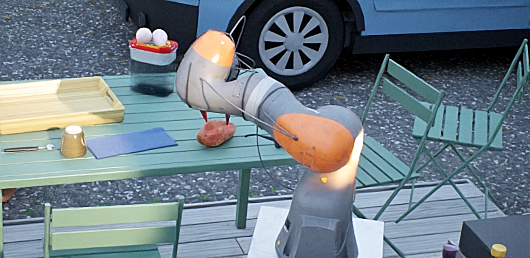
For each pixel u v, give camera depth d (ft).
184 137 12.101
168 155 11.658
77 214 10.023
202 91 9.637
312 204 9.474
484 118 15.583
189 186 16.100
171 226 10.386
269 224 10.297
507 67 21.814
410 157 17.608
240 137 12.215
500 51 22.652
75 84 12.965
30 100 12.644
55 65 20.045
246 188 14.761
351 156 9.267
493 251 7.763
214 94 9.605
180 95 9.753
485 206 15.703
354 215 15.643
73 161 11.356
